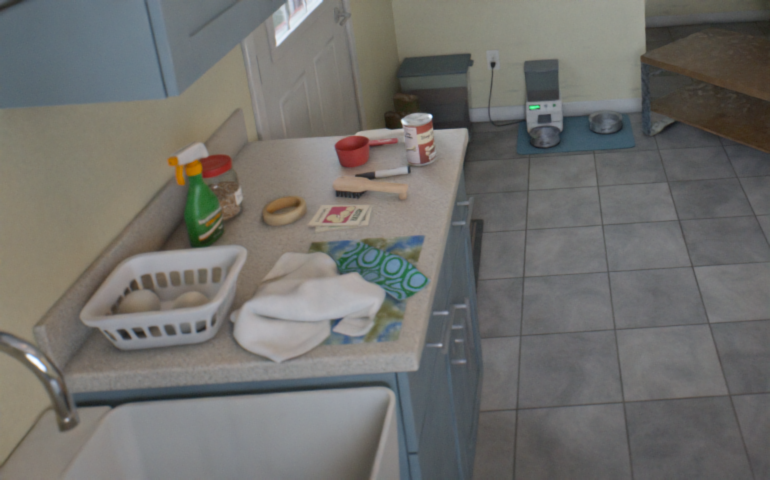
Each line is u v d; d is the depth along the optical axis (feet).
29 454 4.055
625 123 14.118
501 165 12.870
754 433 7.467
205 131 6.490
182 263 4.969
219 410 4.362
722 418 7.658
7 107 3.929
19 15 3.794
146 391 4.446
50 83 3.899
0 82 3.890
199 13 4.278
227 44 4.552
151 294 4.714
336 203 6.034
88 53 3.860
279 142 7.126
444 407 5.748
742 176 12.113
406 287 4.968
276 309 4.625
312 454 4.445
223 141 6.661
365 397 4.367
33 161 4.393
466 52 14.179
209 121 6.572
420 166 6.539
